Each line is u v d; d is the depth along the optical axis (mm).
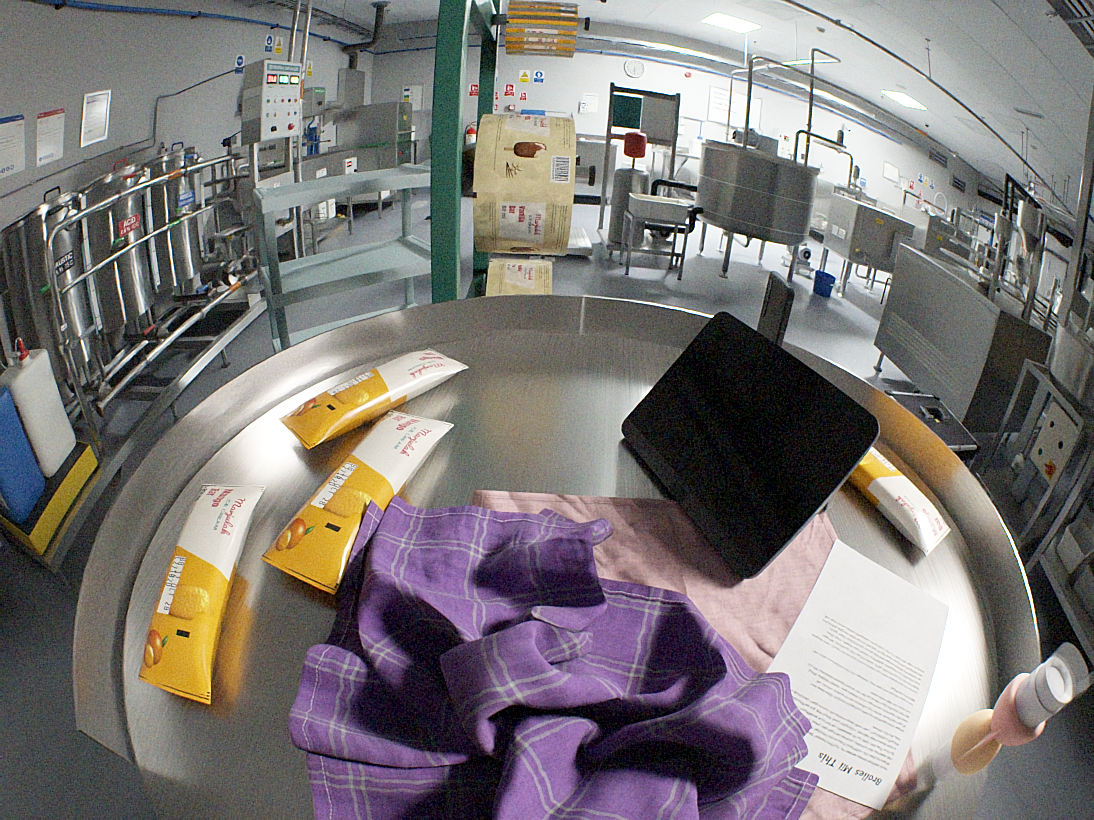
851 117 5569
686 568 323
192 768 143
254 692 209
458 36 509
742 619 283
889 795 134
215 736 171
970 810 86
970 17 932
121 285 1461
